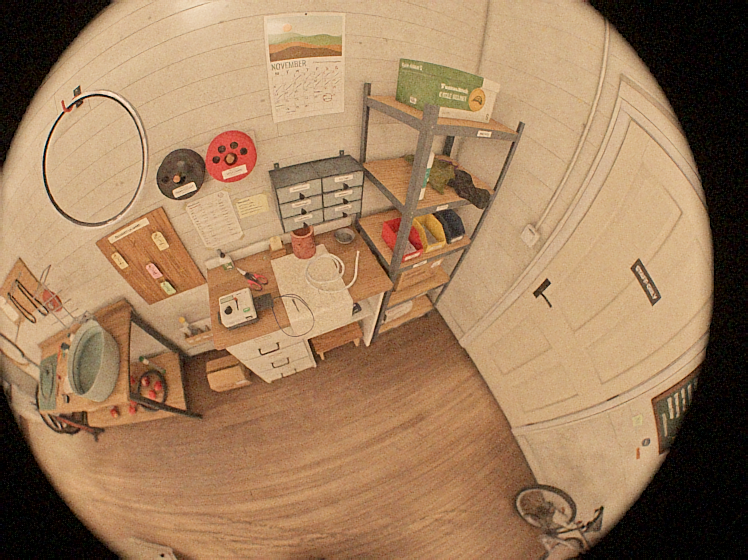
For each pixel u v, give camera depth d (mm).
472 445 1334
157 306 1153
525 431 1203
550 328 988
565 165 658
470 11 485
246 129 736
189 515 814
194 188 725
